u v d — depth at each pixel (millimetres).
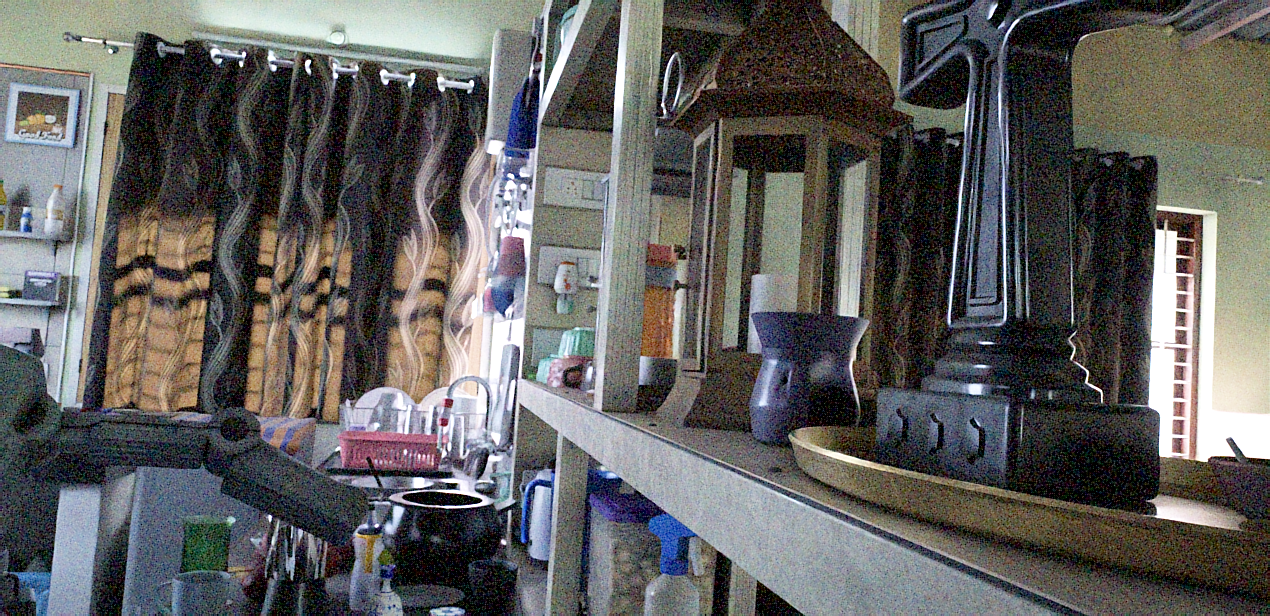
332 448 4105
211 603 1319
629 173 989
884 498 379
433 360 4156
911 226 4584
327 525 274
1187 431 5169
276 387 3936
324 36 4179
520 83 2746
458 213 4138
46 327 3879
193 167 3918
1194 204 5119
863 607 353
